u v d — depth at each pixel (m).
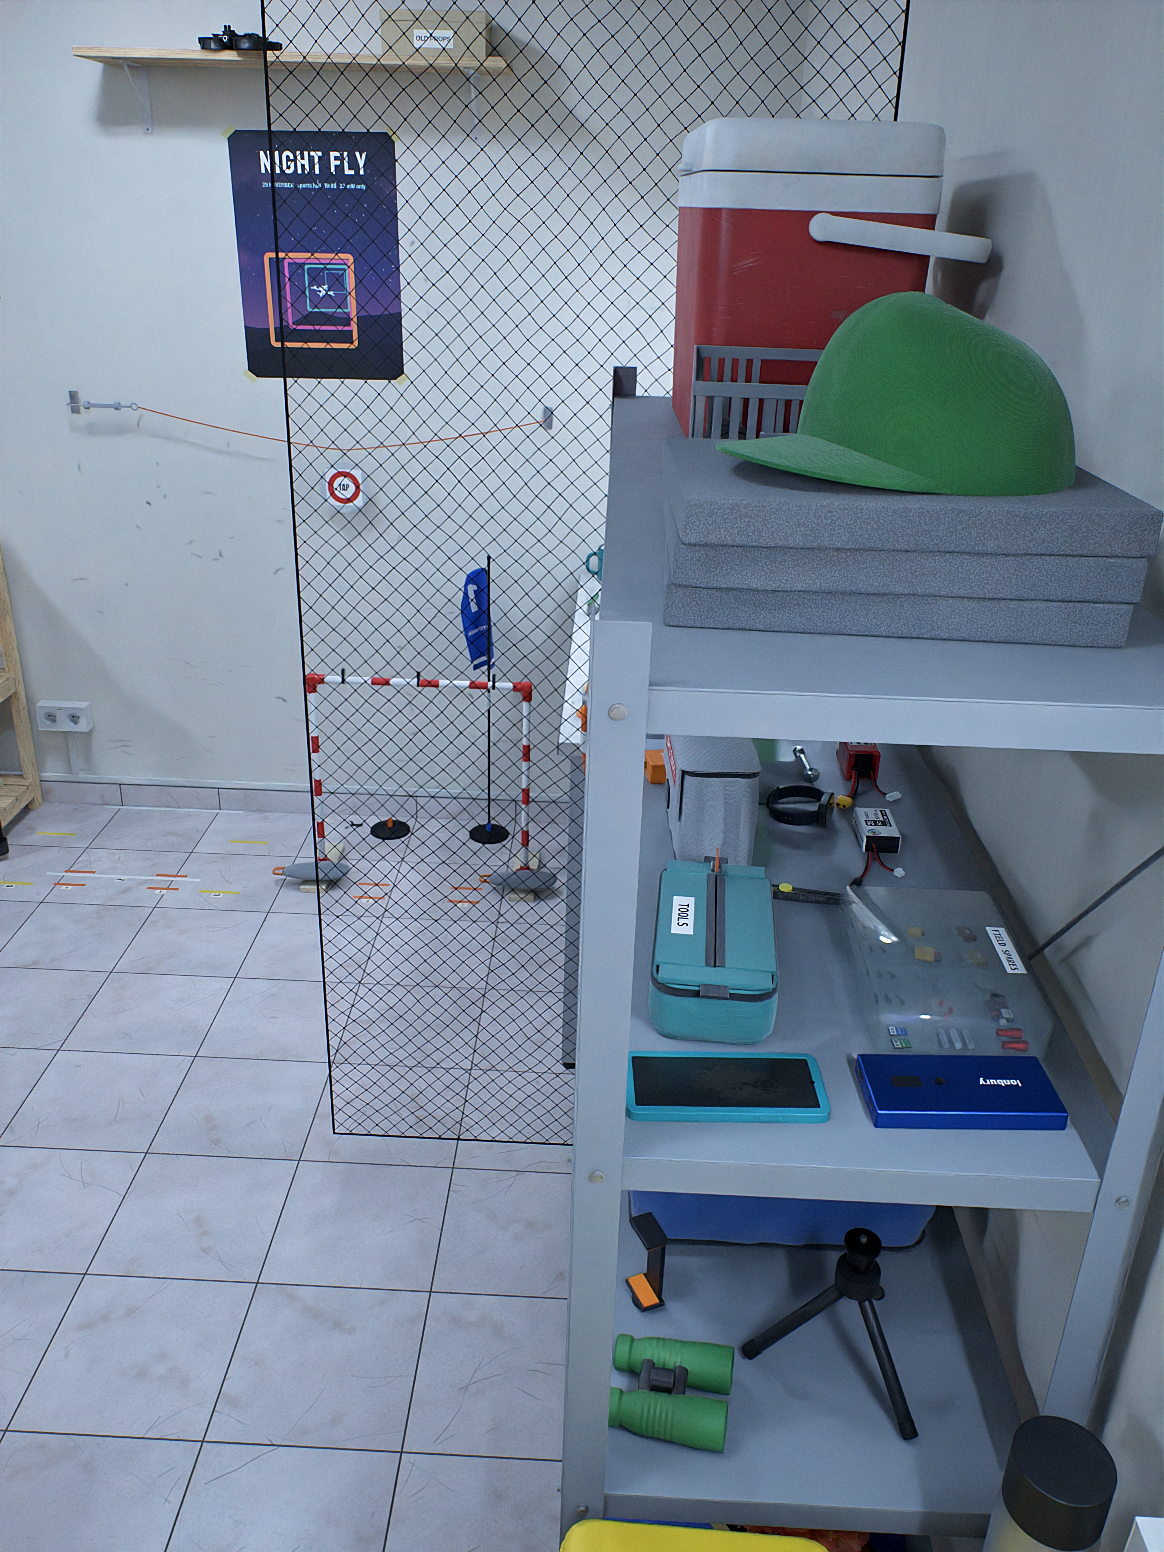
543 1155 2.500
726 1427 1.056
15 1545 1.755
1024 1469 0.828
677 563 0.794
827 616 0.811
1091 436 1.072
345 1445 1.909
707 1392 1.095
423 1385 2.009
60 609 3.621
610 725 0.727
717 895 1.076
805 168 1.281
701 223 1.325
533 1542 1.779
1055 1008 1.101
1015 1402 1.162
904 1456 1.044
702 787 1.183
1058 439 0.804
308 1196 2.380
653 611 0.853
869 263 1.320
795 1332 1.156
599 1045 0.821
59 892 3.379
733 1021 0.964
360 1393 1.992
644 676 0.714
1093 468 1.064
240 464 3.428
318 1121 2.573
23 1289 2.162
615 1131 0.850
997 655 0.788
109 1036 2.812
